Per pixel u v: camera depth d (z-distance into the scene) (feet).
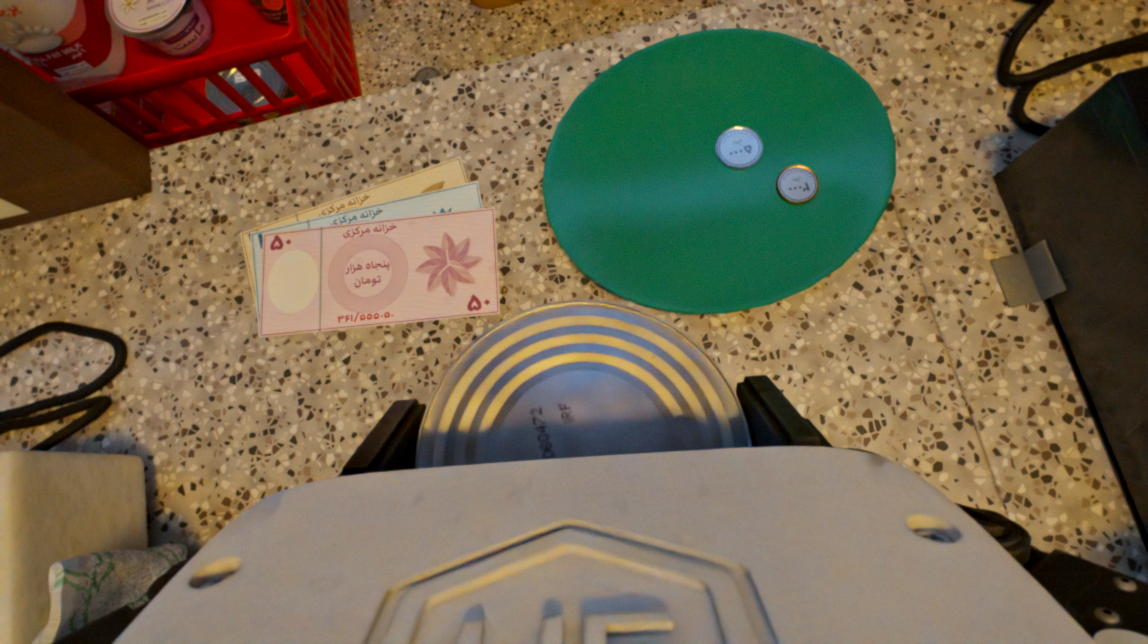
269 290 1.372
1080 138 1.044
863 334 1.242
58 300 1.426
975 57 1.346
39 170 1.303
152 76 1.675
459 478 0.297
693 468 0.290
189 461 1.314
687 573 0.217
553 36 2.212
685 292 1.264
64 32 2.098
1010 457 1.168
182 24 2.146
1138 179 0.955
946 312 1.236
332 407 1.311
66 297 1.425
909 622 0.192
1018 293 1.223
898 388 1.213
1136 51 1.301
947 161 1.302
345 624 0.207
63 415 1.345
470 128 1.423
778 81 1.365
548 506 0.266
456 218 1.365
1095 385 1.139
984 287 1.239
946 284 1.248
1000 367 1.204
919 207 1.286
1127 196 0.981
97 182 1.381
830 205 1.295
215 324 1.377
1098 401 1.141
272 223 1.414
